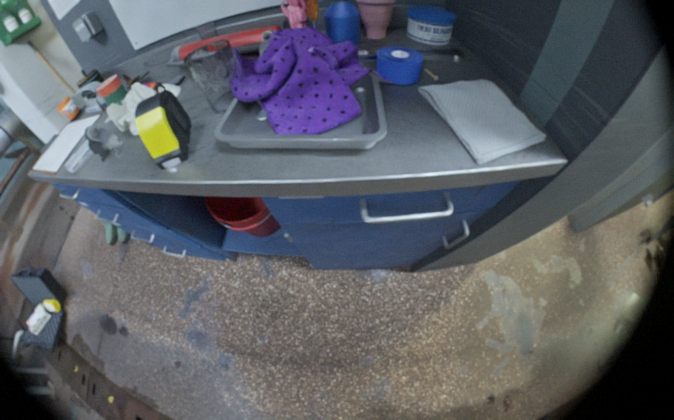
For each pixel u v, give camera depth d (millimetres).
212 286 912
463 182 203
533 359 388
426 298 748
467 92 249
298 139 211
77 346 579
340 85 254
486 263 771
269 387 575
